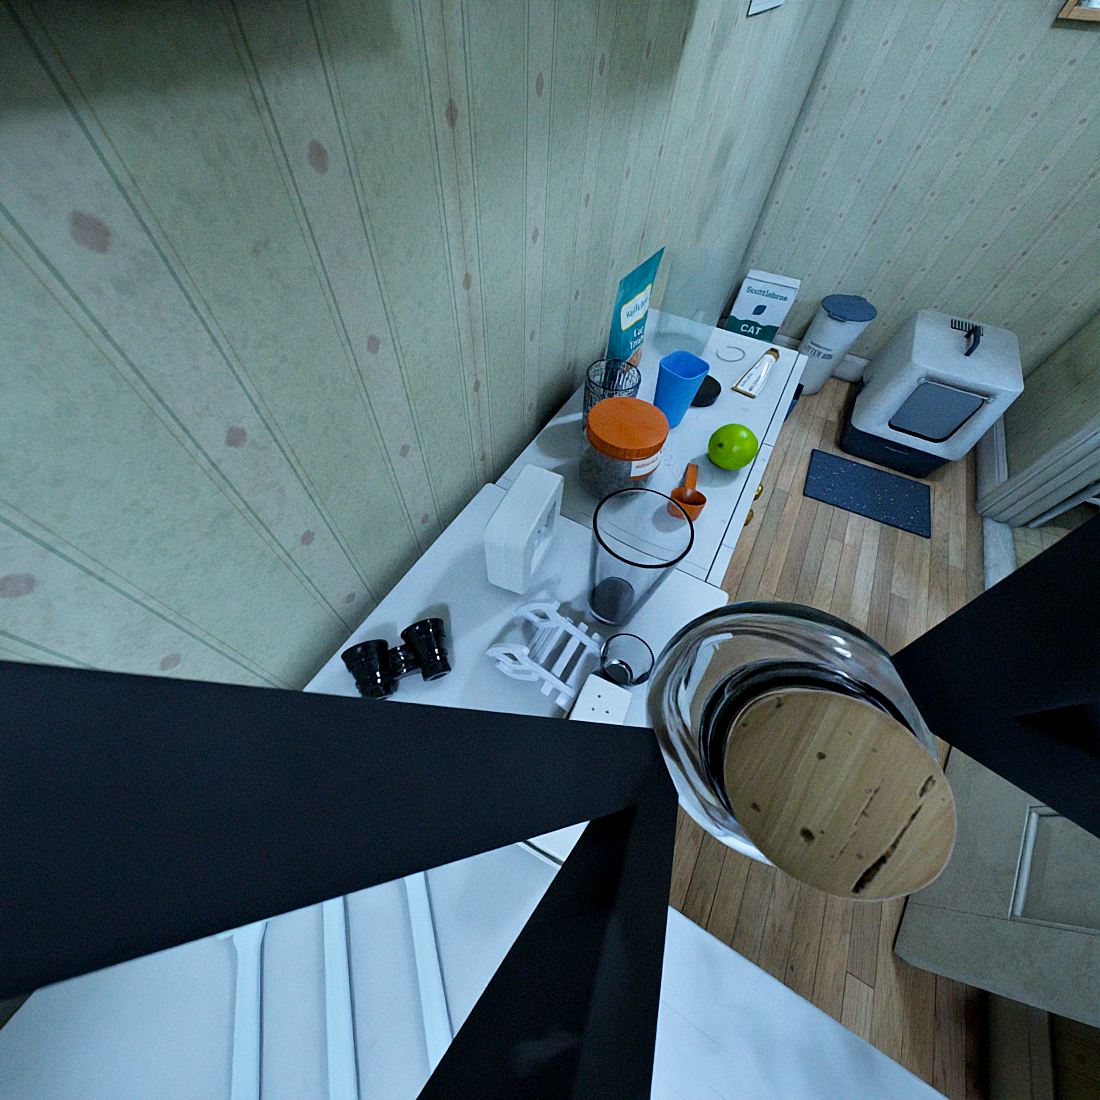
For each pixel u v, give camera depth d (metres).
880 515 1.613
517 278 0.464
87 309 0.187
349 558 0.424
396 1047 0.291
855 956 0.921
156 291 0.205
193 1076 0.282
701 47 0.611
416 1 0.250
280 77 0.210
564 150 0.437
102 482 0.220
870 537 1.568
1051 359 1.681
